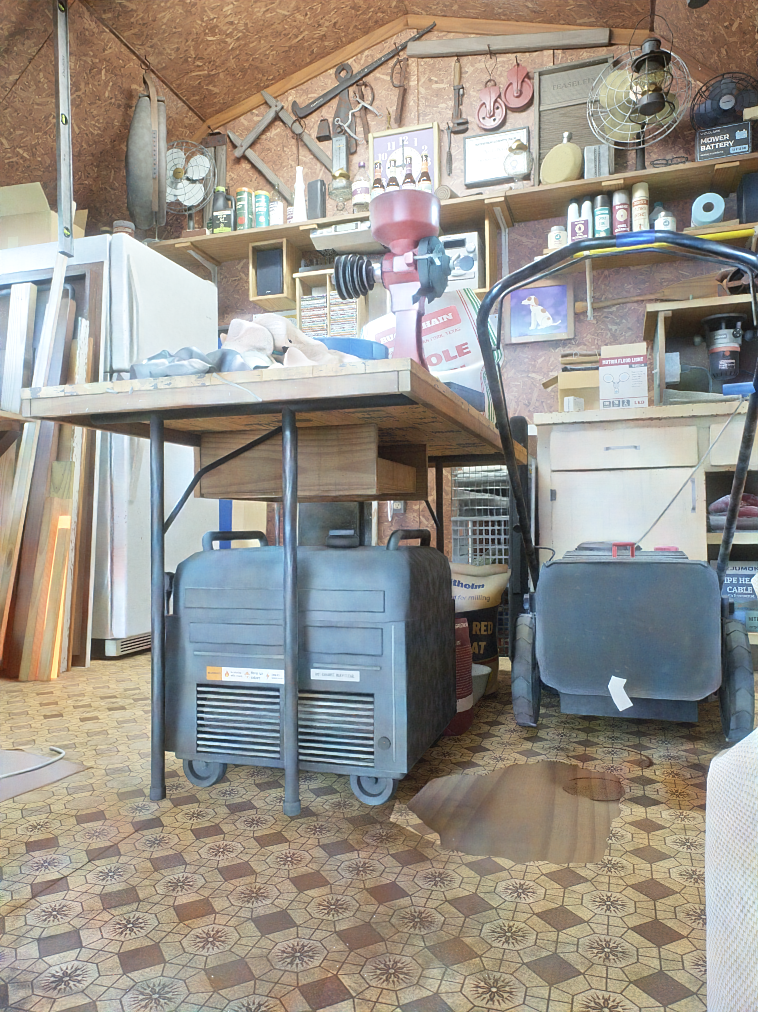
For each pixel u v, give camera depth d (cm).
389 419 166.3
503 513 297.4
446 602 166.6
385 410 153.3
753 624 258.5
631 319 322.0
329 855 117.5
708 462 259.2
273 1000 82.1
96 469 287.4
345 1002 81.6
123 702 222.9
